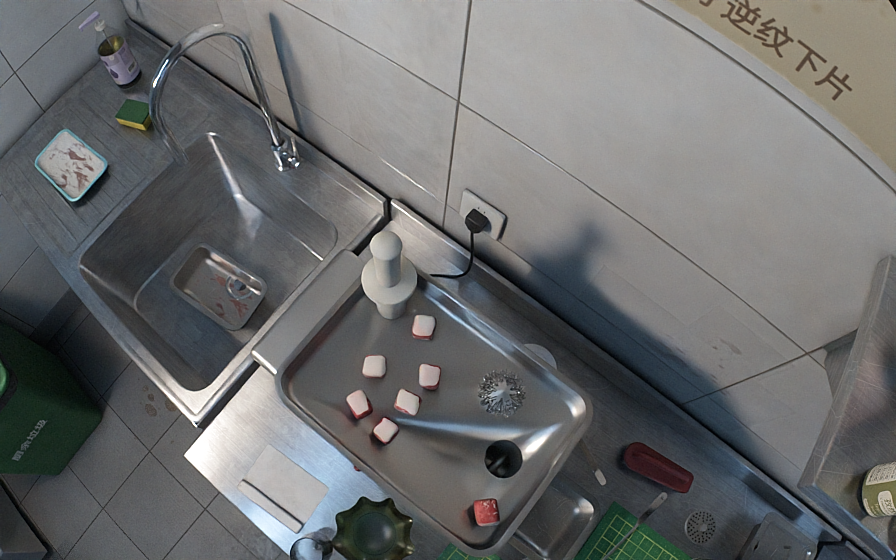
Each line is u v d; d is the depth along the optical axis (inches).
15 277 63.20
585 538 36.53
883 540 13.15
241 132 51.60
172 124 52.21
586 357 42.84
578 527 37.80
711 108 19.20
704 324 30.30
